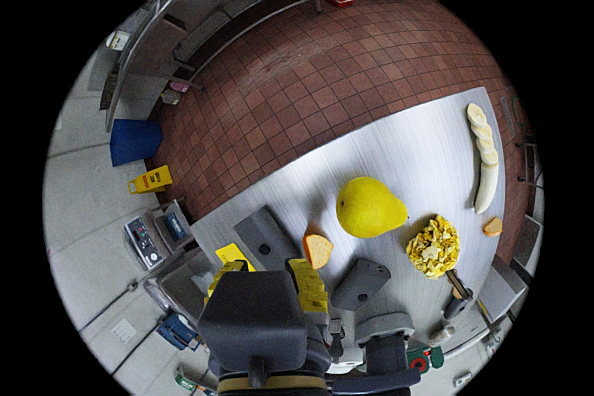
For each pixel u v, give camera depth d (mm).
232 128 1089
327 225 195
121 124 718
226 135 1123
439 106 98
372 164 155
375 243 186
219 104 1036
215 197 1372
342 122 883
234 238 249
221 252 272
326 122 911
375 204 110
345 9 422
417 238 154
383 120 133
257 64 838
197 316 1325
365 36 537
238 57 831
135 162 1256
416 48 427
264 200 207
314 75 797
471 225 125
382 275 169
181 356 753
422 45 382
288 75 836
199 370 772
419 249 149
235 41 757
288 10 528
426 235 142
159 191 1584
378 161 152
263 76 874
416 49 433
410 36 381
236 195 217
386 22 387
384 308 225
